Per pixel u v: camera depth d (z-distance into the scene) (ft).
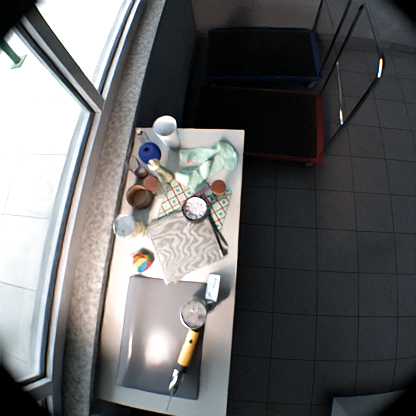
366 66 6.682
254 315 5.125
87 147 2.961
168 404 2.206
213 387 2.424
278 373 4.750
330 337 4.854
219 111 5.962
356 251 5.298
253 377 4.771
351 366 4.638
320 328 4.926
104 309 2.746
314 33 6.498
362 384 4.498
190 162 3.175
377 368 4.556
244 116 5.862
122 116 3.276
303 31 6.532
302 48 6.343
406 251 5.180
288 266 5.346
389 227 5.370
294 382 4.667
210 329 2.598
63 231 2.649
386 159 5.835
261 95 5.994
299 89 6.606
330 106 6.379
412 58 6.687
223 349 2.529
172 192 3.072
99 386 2.499
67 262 2.592
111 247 2.863
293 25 6.720
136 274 2.831
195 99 6.790
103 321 2.707
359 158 5.899
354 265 5.219
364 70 6.645
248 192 5.898
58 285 2.507
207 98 6.102
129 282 2.784
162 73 4.569
